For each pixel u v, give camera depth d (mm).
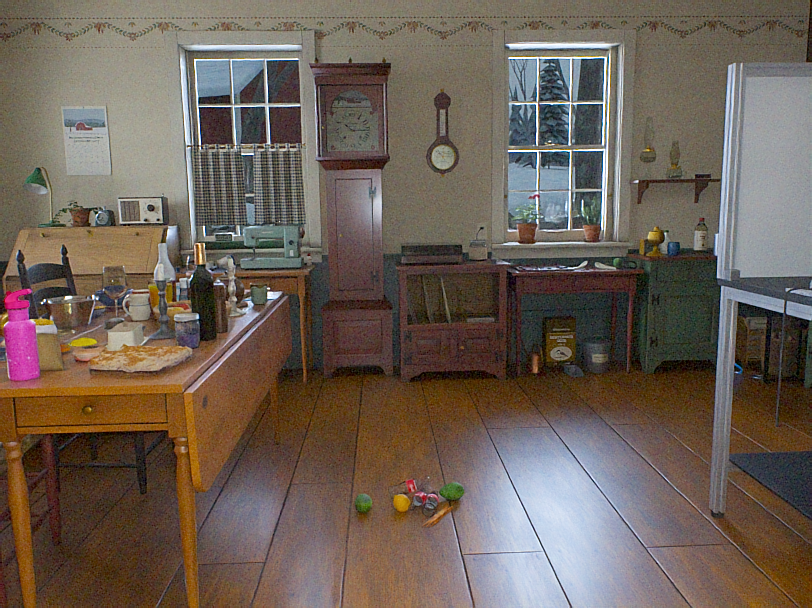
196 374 1694
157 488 2739
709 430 3328
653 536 2285
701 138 4627
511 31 4442
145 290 2654
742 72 2187
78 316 2345
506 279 4629
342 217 4344
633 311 4633
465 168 4583
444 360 4305
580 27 4479
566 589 1979
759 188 2288
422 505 2546
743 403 3760
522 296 4734
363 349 4438
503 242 4670
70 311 2322
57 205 4492
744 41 4543
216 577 2072
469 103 4518
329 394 4066
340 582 2035
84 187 4483
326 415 3659
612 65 4611
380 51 4440
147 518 2473
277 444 3216
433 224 4630
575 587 1989
